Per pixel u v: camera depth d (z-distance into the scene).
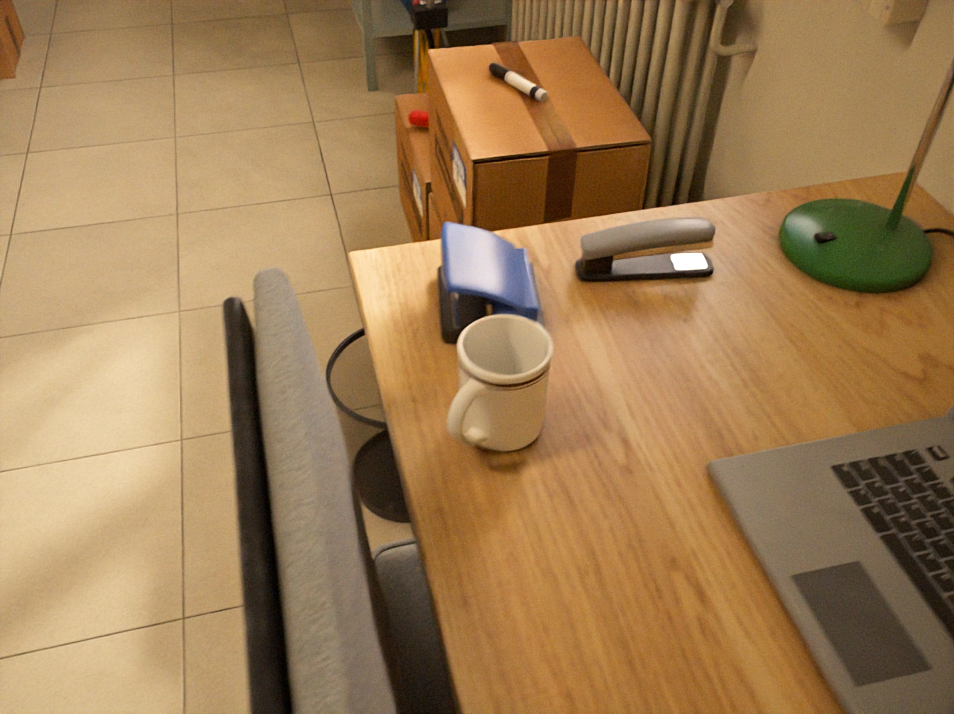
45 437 1.765
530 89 1.524
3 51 2.799
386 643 0.758
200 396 1.847
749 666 0.643
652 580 0.693
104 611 1.489
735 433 0.804
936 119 0.901
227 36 3.100
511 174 1.422
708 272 0.963
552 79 1.586
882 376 0.857
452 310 0.898
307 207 2.350
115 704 1.375
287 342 0.644
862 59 1.276
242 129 2.642
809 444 0.778
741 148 1.636
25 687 1.395
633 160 1.453
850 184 1.100
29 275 2.135
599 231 0.951
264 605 0.513
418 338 0.895
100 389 1.861
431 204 1.849
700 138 1.784
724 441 0.797
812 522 0.718
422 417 0.817
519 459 0.781
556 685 0.631
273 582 0.538
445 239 0.892
